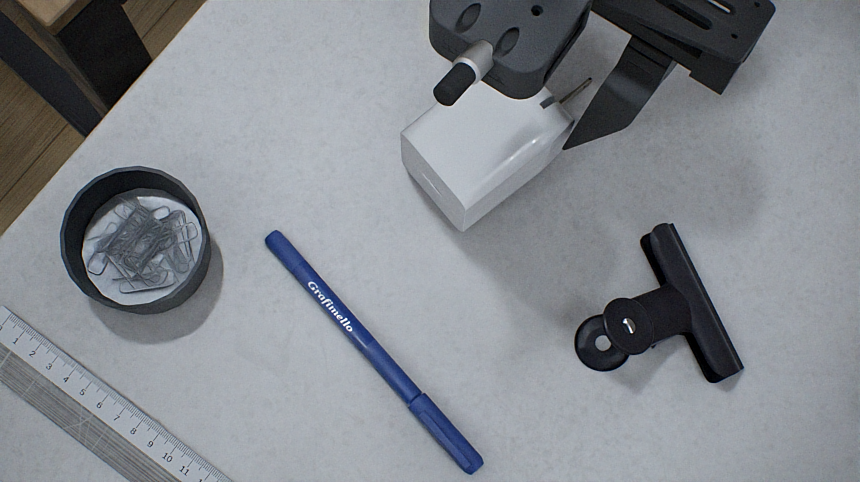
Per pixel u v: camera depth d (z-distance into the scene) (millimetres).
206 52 711
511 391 678
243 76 708
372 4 716
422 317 685
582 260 690
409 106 705
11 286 688
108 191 677
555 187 697
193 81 708
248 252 691
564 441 673
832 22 714
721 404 677
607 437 674
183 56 710
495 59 498
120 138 702
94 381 677
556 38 500
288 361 681
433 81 708
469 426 675
